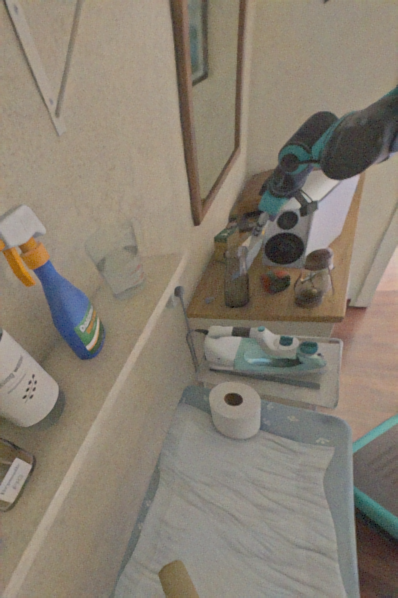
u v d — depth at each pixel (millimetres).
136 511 887
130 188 599
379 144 417
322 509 524
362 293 1620
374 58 1051
